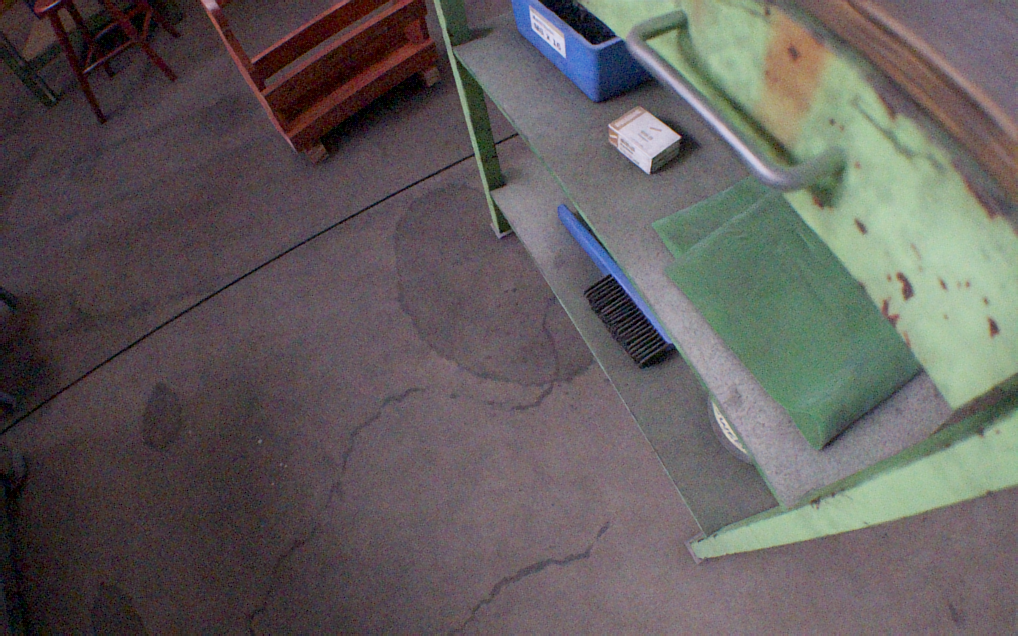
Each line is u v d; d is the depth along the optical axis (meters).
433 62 1.351
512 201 0.939
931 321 0.172
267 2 1.668
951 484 0.196
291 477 0.926
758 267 0.478
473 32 0.688
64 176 1.457
